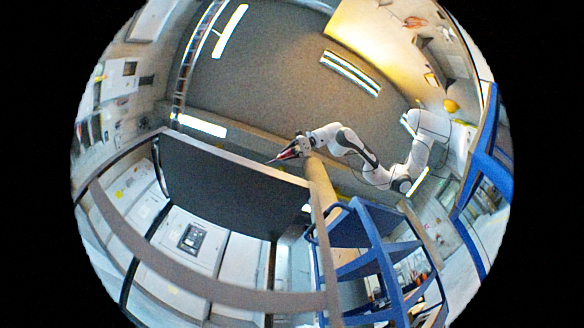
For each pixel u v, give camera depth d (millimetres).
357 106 1993
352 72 1628
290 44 1441
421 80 887
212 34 1137
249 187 382
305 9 996
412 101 1618
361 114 2067
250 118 2116
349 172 2355
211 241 1285
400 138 2270
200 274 99
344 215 506
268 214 448
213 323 533
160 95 1460
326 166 2243
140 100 963
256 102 1973
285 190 388
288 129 2243
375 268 384
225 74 1653
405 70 995
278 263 1831
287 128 2233
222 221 484
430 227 2244
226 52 1422
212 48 1320
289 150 531
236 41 1327
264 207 428
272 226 489
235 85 1784
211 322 532
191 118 1646
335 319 93
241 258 1596
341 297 480
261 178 364
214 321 569
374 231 329
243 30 1212
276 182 372
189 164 336
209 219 484
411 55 633
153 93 1228
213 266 1033
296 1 782
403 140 2291
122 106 567
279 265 1803
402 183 453
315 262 529
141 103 1024
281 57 1572
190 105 1861
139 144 193
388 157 2534
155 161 340
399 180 467
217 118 1864
